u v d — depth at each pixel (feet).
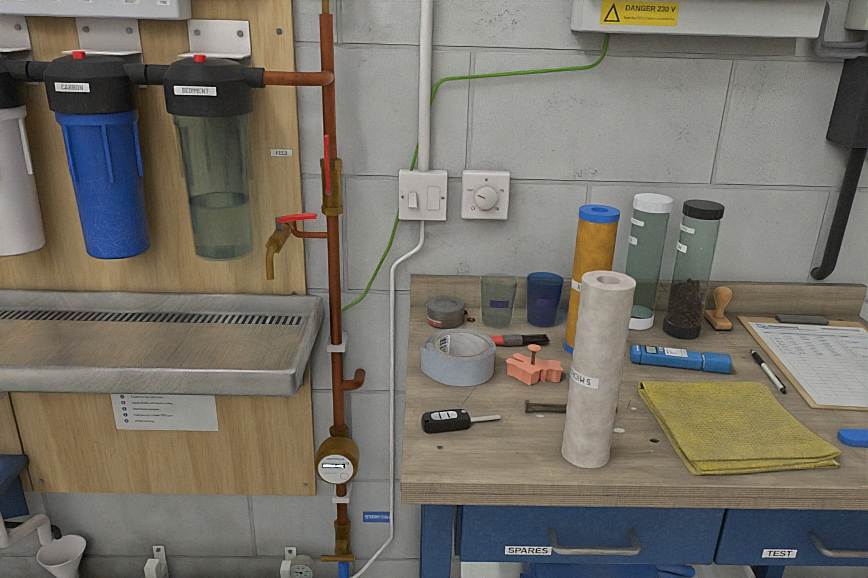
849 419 3.257
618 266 4.308
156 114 3.851
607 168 4.065
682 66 3.846
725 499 2.806
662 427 3.136
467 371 3.404
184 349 3.807
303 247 4.174
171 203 4.051
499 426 3.121
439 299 4.143
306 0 3.687
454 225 4.189
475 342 3.652
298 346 3.605
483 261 4.283
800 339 4.003
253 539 5.115
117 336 3.937
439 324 4.024
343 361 4.544
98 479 4.815
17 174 3.608
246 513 5.020
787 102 3.930
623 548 2.952
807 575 5.329
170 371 3.325
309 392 4.565
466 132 3.972
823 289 4.317
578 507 3.014
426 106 3.841
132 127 3.583
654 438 3.068
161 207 4.060
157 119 3.862
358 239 4.216
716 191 4.129
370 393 4.642
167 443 4.706
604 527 3.059
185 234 4.126
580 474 2.817
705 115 3.953
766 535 3.090
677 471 2.854
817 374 3.620
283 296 4.247
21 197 3.655
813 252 4.289
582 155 4.033
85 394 4.547
